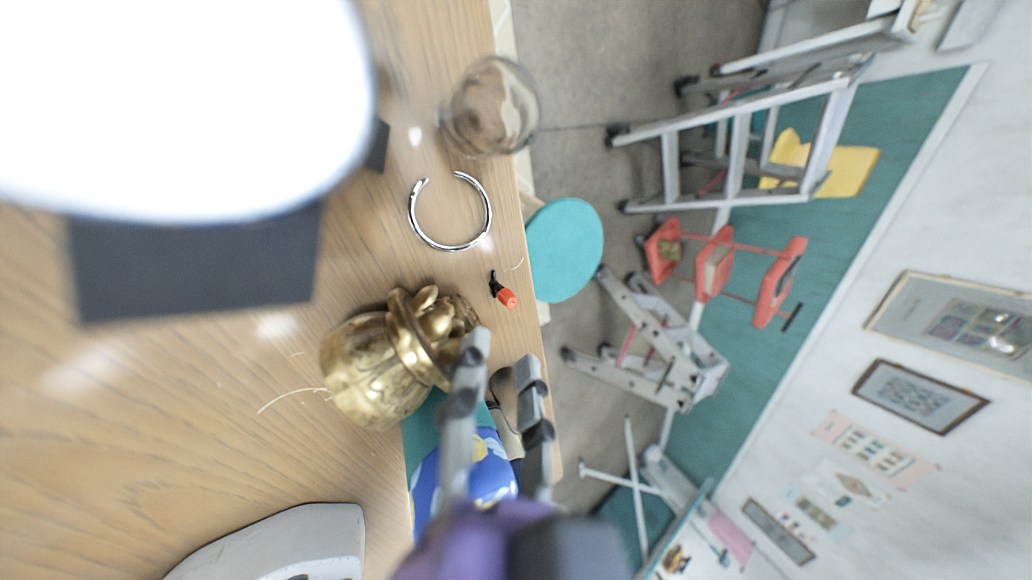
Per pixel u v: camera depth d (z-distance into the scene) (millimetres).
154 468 152
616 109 1177
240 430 170
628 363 1645
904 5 908
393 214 177
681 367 1053
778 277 1052
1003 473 1468
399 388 141
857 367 1847
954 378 1497
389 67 148
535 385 149
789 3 1525
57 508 135
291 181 52
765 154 1118
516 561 62
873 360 1762
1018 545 1514
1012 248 1217
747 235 2139
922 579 1962
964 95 1180
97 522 146
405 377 144
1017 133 1118
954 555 1763
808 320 1989
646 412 3276
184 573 170
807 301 1952
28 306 109
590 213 667
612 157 1274
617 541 71
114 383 131
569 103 1024
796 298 2005
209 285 58
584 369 1486
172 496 162
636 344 2296
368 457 236
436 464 165
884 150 1419
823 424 2161
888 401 1763
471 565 60
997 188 1197
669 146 1063
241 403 165
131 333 128
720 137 1285
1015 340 1287
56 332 115
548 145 1037
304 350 175
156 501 158
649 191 1563
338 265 169
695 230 2153
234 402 163
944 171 1295
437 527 75
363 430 223
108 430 136
